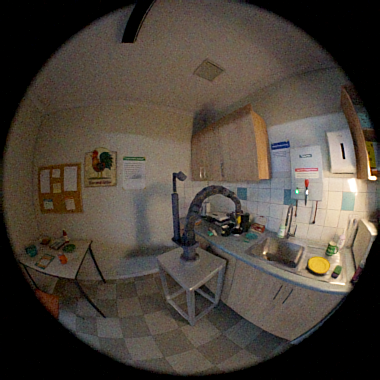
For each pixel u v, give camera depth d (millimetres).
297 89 525
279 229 811
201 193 740
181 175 794
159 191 1509
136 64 609
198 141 1546
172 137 1582
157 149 1477
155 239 1475
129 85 887
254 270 569
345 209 304
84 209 990
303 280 265
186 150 1706
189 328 517
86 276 849
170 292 1056
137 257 1326
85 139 962
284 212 860
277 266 468
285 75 551
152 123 1417
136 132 1315
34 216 451
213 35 346
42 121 446
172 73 832
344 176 328
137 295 912
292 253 627
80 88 574
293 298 256
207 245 1043
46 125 526
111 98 1011
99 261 1025
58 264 358
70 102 675
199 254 890
